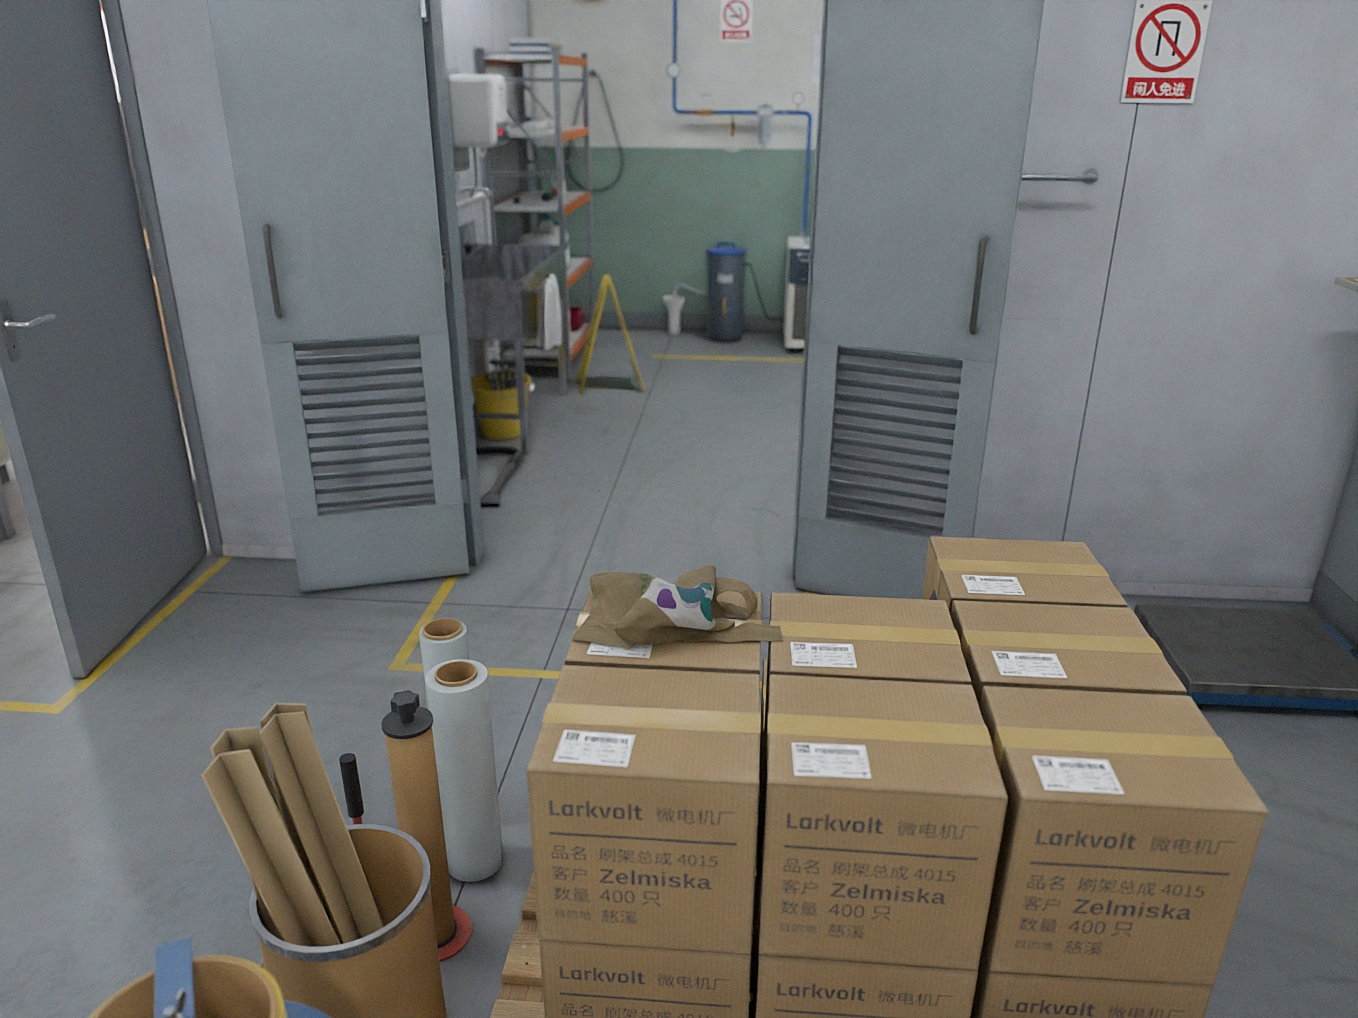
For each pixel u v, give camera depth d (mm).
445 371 3167
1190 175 2836
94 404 2890
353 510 3286
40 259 2636
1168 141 2806
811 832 1316
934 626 1662
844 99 2742
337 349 3258
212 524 3549
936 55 2605
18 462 2583
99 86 2901
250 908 1480
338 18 2715
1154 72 2735
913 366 3123
